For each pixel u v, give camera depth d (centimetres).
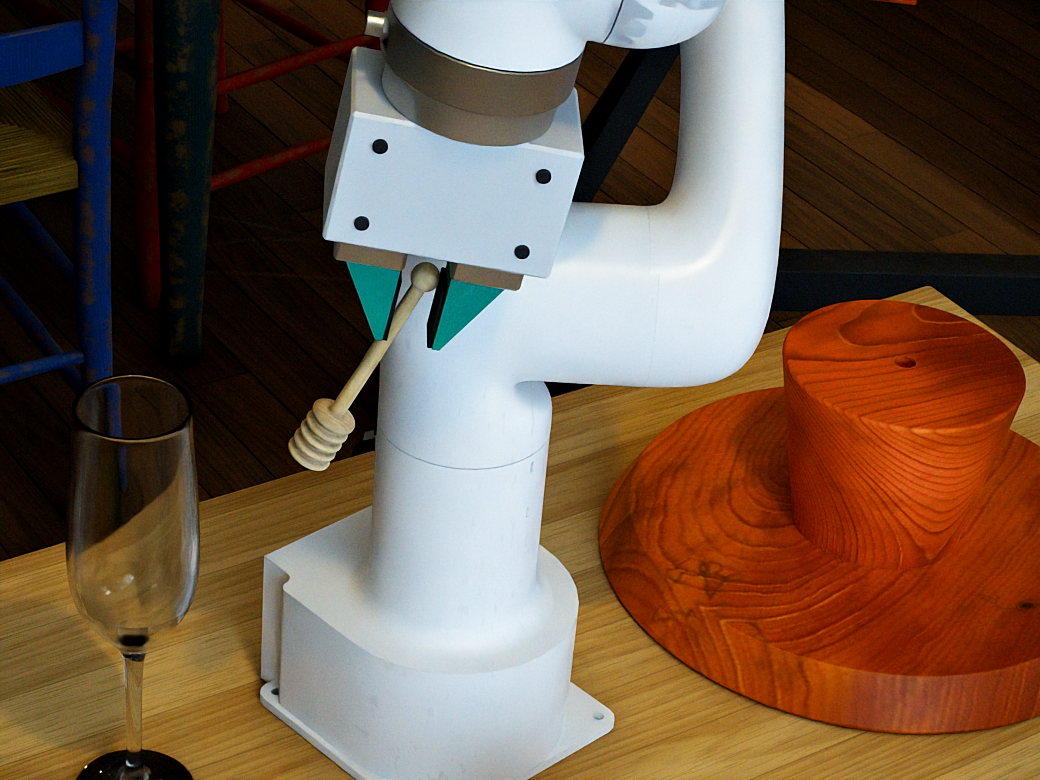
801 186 367.4
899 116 389.3
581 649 134.0
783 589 135.1
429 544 118.5
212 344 320.0
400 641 121.1
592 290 111.9
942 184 371.5
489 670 119.9
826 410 132.0
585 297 111.9
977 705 130.3
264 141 366.6
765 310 114.4
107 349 275.6
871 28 416.1
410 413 115.4
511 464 116.7
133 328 321.8
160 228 305.6
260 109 375.0
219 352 318.6
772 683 130.9
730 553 137.4
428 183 100.9
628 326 112.2
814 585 135.6
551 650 121.6
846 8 422.1
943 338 138.1
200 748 125.2
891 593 135.5
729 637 132.0
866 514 134.8
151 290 324.2
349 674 122.0
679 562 136.4
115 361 315.1
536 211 101.9
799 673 130.4
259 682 129.8
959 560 138.4
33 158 263.1
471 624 120.8
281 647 125.8
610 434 151.3
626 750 127.5
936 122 388.6
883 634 132.4
